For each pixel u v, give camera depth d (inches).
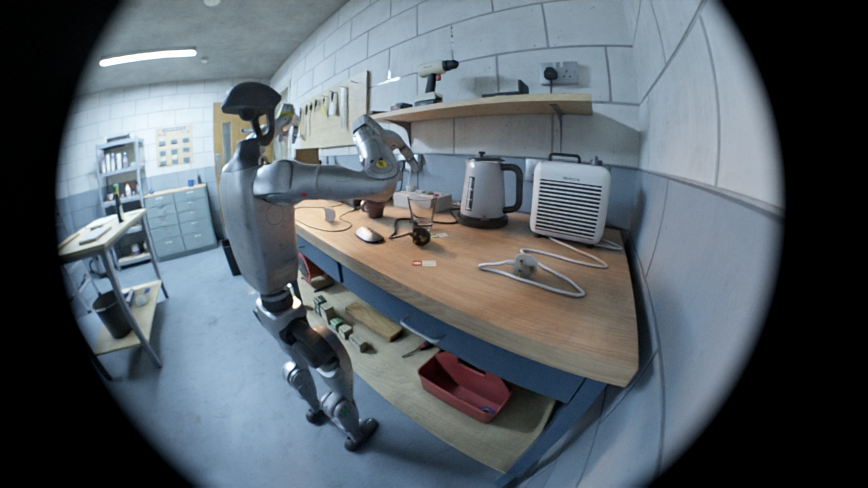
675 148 9.99
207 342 39.04
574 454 8.92
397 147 24.74
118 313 20.48
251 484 11.56
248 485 11.12
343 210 37.81
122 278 47.65
